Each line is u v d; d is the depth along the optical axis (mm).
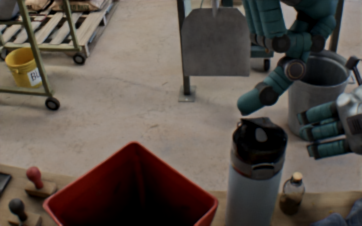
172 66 2521
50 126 2124
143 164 591
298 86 1584
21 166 1848
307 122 649
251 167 429
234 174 469
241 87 2198
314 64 1785
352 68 612
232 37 1865
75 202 531
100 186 559
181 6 1941
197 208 502
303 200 581
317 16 464
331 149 591
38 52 2074
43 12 3372
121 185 588
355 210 520
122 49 2821
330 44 1836
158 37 2908
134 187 607
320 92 1512
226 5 2260
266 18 458
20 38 2961
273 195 468
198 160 1738
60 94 2405
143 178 604
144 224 595
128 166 593
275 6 453
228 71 1918
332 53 1707
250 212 479
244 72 1880
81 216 541
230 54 1891
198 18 1885
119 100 2269
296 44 454
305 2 451
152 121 2053
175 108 2125
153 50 2745
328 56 1730
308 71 1810
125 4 3564
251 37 545
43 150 1946
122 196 591
